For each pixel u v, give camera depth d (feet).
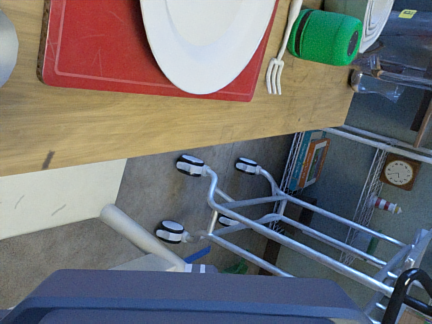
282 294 0.429
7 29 0.835
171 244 6.589
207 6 1.267
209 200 5.509
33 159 0.997
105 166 2.650
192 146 1.516
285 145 9.067
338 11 1.903
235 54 1.409
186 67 1.219
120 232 2.683
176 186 6.157
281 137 8.742
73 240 4.830
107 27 1.016
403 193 8.485
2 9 0.838
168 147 1.401
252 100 1.770
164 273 0.470
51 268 4.710
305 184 8.481
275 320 0.392
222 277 0.465
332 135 9.074
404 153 7.332
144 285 0.435
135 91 1.161
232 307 0.403
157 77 1.213
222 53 1.363
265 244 10.117
